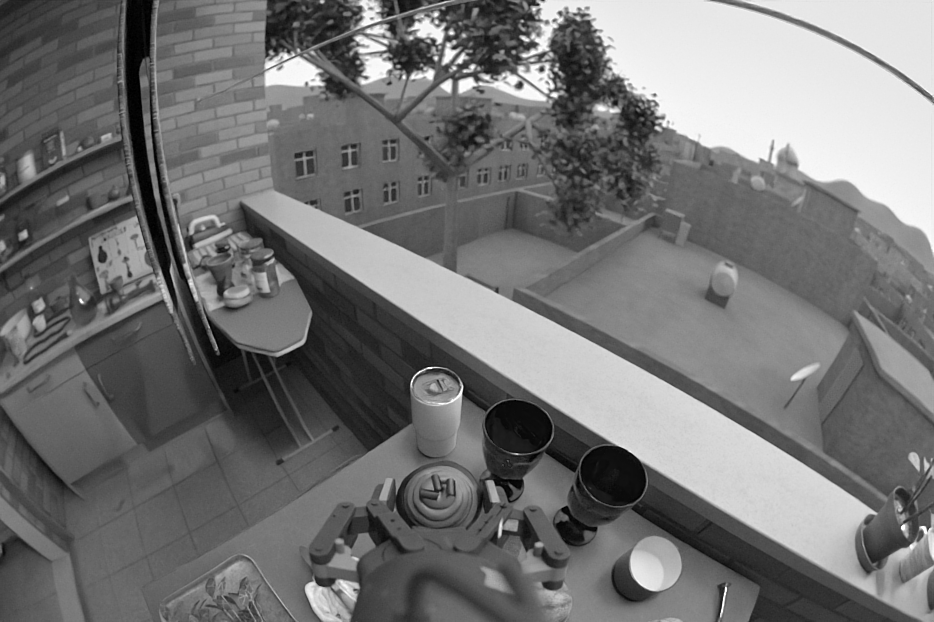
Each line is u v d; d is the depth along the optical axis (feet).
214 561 1.236
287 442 5.125
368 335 3.338
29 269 2.427
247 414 5.479
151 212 1.056
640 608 1.177
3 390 1.582
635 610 1.173
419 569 0.191
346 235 3.769
